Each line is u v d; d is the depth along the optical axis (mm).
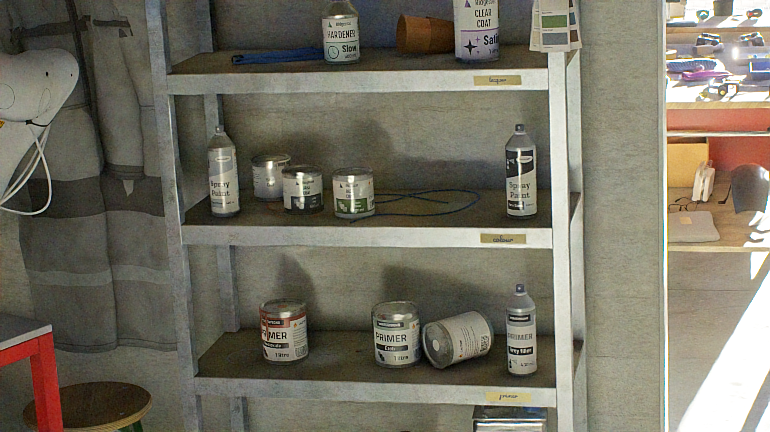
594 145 3429
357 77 3148
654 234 3452
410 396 3310
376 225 3234
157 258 3670
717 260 5788
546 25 2981
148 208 3657
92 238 3655
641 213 3446
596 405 3591
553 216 3131
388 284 3628
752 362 4706
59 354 3878
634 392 3562
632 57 3359
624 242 3473
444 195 3463
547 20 2978
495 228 3168
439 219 3256
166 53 3239
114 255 3725
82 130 3560
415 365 3411
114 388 3595
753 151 5924
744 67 5306
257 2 3517
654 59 3349
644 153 3409
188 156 3656
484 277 3570
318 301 3680
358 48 3249
